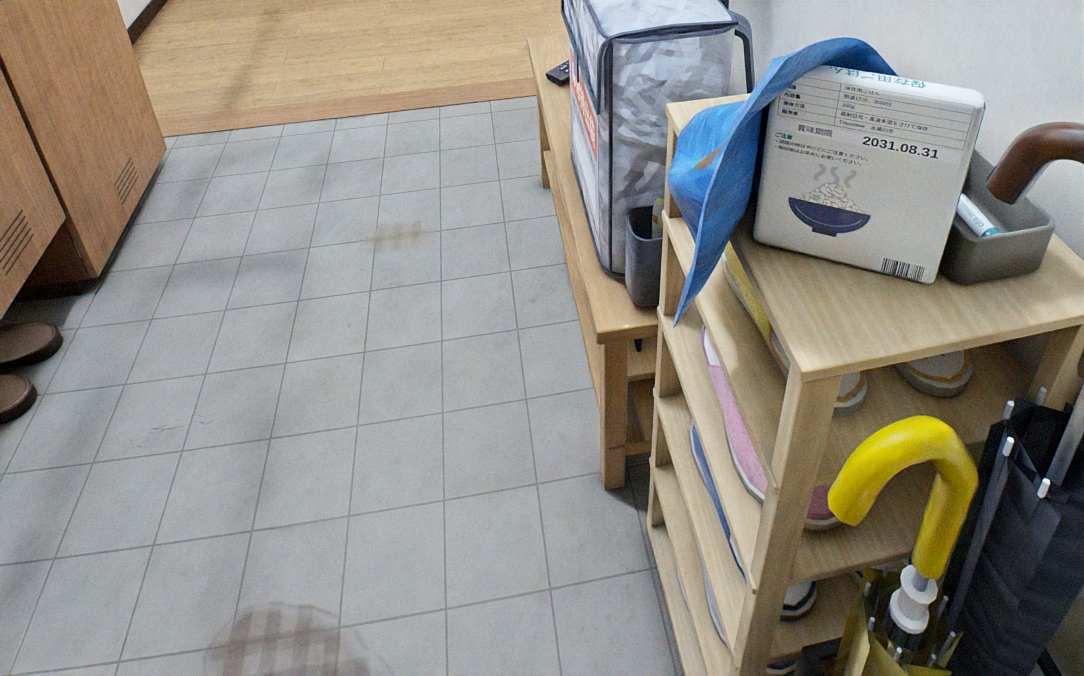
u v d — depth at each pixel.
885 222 0.514
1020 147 0.415
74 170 1.517
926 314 0.504
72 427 1.291
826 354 0.479
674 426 0.907
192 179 1.941
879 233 0.520
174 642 0.987
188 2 2.985
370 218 1.787
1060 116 0.562
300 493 1.182
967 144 0.466
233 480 1.203
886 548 0.628
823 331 0.495
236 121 2.181
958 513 0.430
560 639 0.987
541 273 1.610
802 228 0.545
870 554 0.625
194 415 1.314
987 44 0.640
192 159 2.021
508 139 2.065
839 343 0.486
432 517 1.144
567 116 1.428
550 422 1.289
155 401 1.340
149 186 1.918
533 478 1.198
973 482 0.418
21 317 1.523
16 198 1.311
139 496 1.178
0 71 1.303
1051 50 0.566
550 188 1.869
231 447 1.257
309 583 1.058
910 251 0.516
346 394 1.350
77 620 1.010
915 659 0.491
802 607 0.707
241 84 2.381
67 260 1.531
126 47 1.810
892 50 0.791
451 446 1.253
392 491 1.183
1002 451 0.480
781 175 0.532
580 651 0.973
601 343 0.977
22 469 1.218
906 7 0.758
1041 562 0.462
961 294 0.518
